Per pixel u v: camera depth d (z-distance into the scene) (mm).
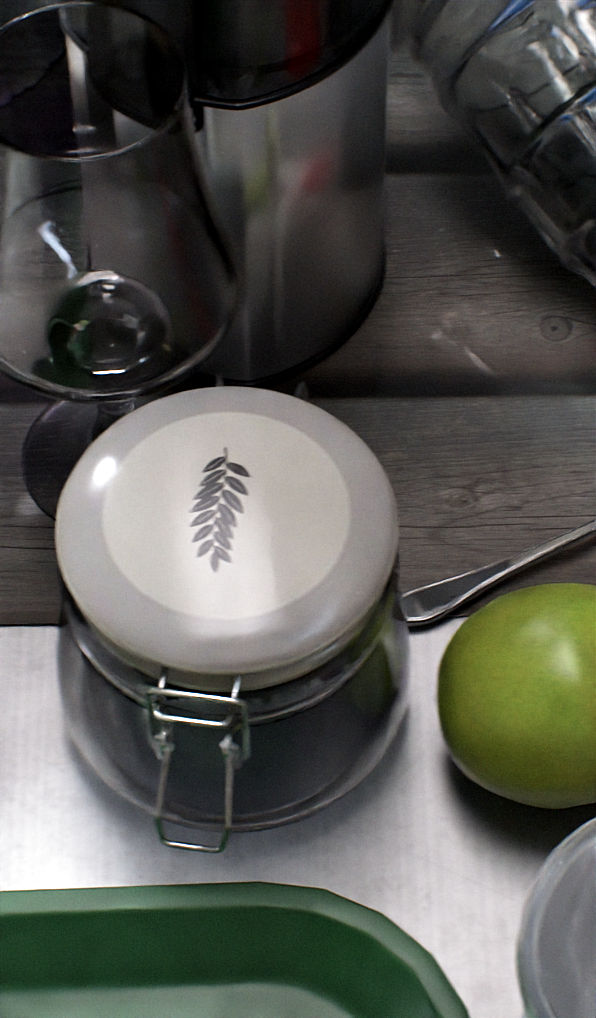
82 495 664
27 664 758
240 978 692
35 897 689
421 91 896
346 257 794
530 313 836
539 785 690
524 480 796
